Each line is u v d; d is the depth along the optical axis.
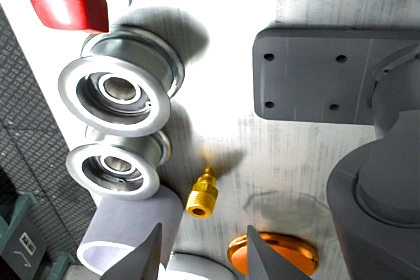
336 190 0.189
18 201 2.149
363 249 0.175
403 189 0.170
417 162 0.178
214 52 0.286
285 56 0.267
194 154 0.364
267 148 0.344
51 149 1.886
